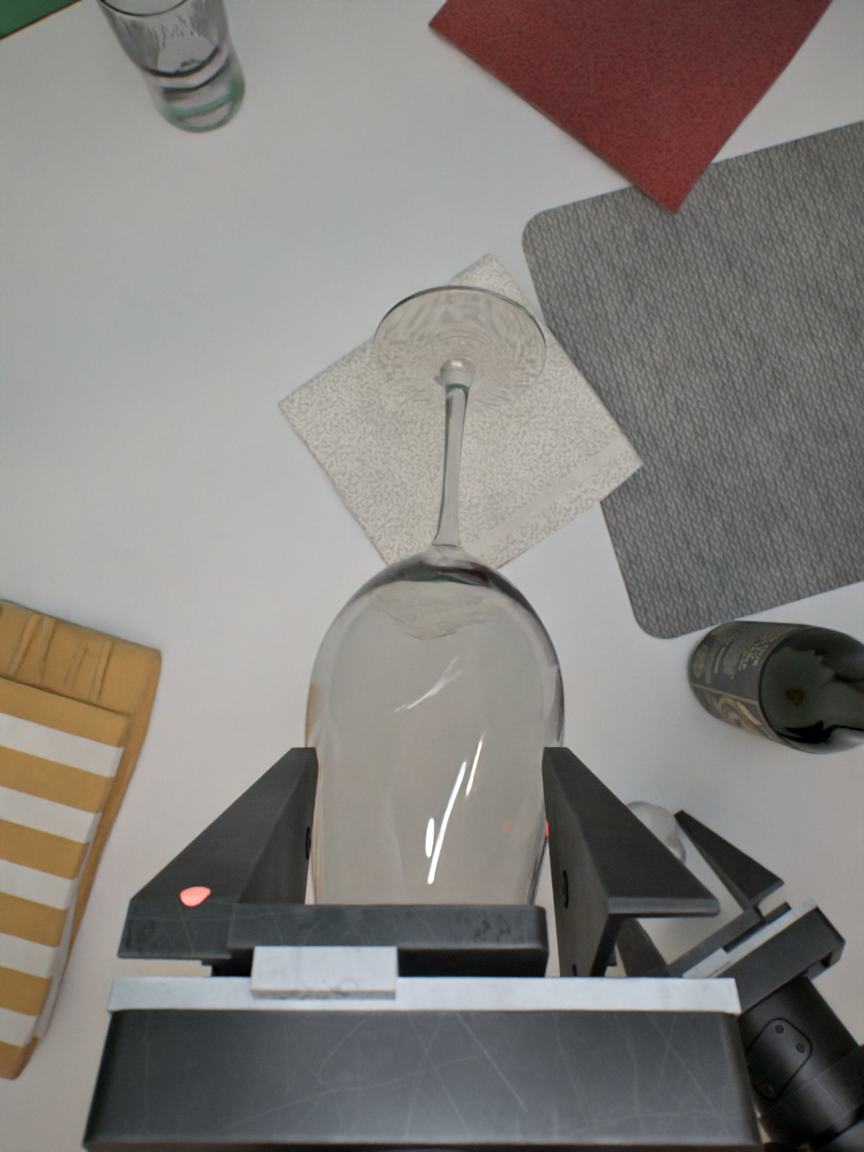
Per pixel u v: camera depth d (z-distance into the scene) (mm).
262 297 551
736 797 544
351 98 558
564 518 528
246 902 162
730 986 146
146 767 538
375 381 530
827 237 556
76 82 555
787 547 548
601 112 544
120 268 551
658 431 549
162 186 553
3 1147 527
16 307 548
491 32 546
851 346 554
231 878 164
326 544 546
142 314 550
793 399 552
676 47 547
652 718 545
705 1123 132
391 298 553
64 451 545
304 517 546
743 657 453
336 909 150
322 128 557
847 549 548
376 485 528
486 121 559
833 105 564
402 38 560
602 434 529
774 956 422
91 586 542
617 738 544
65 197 552
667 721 545
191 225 553
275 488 547
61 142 553
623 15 547
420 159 557
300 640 543
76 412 546
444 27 547
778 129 562
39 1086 529
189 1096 136
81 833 497
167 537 544
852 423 552
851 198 558
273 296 552
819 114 563
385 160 557
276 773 227
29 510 543
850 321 554
